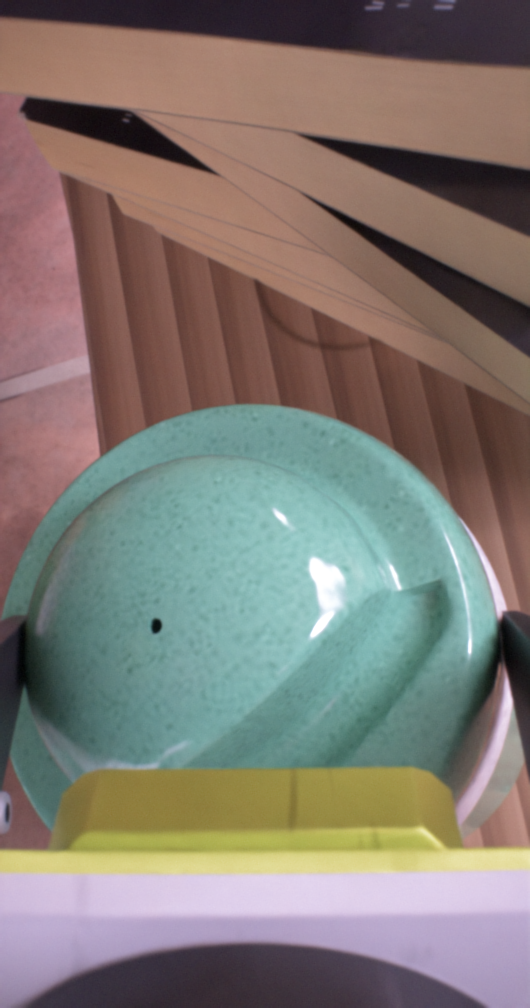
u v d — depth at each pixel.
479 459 0.317
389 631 0.186
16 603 0.208
